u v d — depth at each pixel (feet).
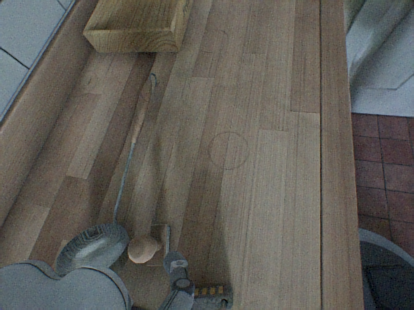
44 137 1.208
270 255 0.808
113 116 1.209
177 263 0.595
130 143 1.029
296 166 0.923
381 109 3.766
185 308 0.426
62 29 1.240
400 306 1.925
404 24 2.342
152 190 0.993
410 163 3.521
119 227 0.898
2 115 1.039
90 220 0.987
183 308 0.420
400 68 2.895
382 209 3.328
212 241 0.862
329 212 0.832
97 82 1.340
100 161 1.105
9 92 1.040
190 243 0.874
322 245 0.794
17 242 1.006
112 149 1.121
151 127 1.134
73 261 0.827
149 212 0.954
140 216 0.954
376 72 3.038
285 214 0.856
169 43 1.270
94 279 0.289
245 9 1.372
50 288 0.284
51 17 1.199
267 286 0.772
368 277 2.340
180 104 1.161
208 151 1.022
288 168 0.926
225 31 1.324
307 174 0.902
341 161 0.899
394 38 2.514
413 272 2.096
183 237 0.888
